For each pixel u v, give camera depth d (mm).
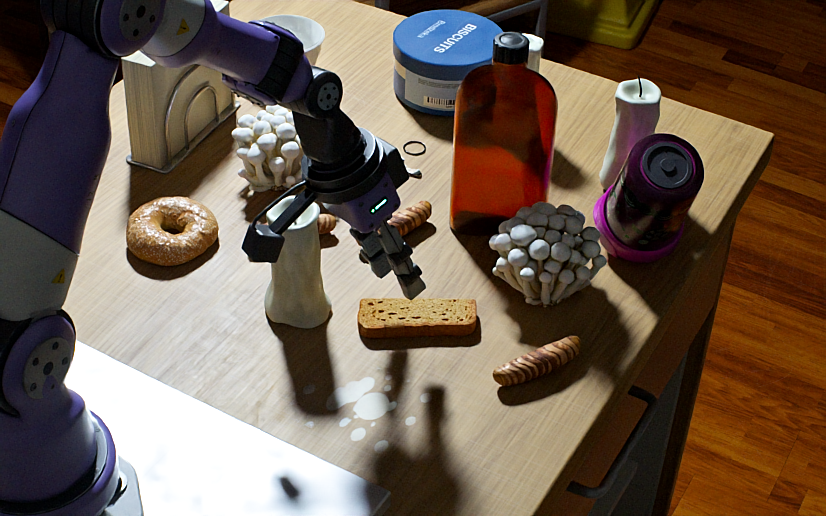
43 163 808
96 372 1145
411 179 1404
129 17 806
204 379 1171
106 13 792
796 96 3293
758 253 2809
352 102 1511
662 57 3405
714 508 2273
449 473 1098
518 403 1162
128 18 804
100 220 1335
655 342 1264
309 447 1115
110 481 932
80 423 895
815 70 3396
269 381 1172
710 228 1358
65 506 904
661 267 1308
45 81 814
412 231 1338
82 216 837
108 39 803
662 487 1843
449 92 1468
